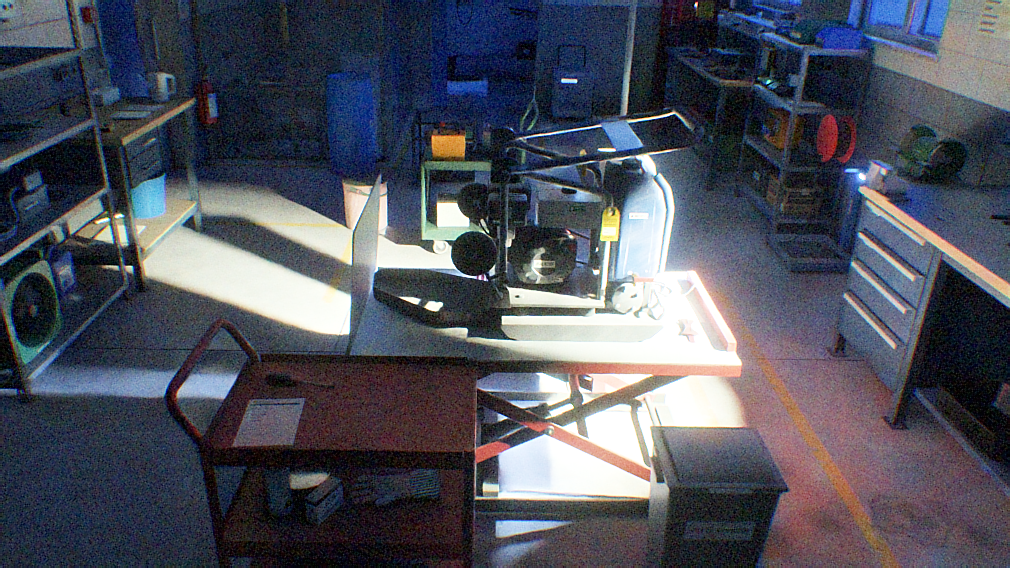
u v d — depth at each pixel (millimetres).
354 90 6319
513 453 3143
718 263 5015
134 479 2940
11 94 4038
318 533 2061
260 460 1886
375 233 2989
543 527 2758
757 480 2189
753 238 5446
